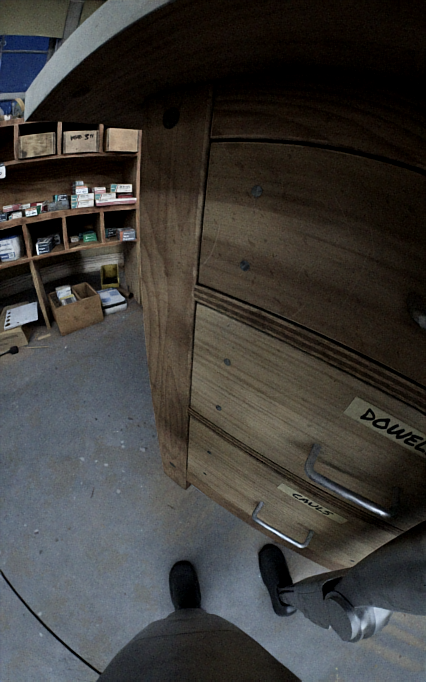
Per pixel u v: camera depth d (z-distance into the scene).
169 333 0.284
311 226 0.136
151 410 0.824
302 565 0.425
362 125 0.083
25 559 0.331
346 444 0.193
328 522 0.266
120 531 0.472
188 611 0.202
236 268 0.187
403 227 0.100
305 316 0.169
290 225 0.144
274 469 0.282
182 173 0.171
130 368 0.987
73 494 0.526
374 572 0.134
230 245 0.180
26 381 0.830
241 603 0.346
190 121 0.140
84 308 1.135
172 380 0.331
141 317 1.333
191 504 0.567
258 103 0.108
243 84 0.104
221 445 0.335
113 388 0.884
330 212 0.124
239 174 0.146
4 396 0.741
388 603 0.099
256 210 0.153
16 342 0.973
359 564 0.165
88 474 0.588
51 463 0.585
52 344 1.049
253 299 0.191
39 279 1.084
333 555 0.305
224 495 0.437
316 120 0.096
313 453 0.207
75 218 1.146
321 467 0.226
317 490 0.248
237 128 0.127
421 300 0.110
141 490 0.581
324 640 0.237
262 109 0.109
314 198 0.125
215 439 0.337
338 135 0.095
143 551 0.439
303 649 0.226
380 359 0.143
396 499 0.158
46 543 0.388
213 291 0.214
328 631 0.257
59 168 0.916
